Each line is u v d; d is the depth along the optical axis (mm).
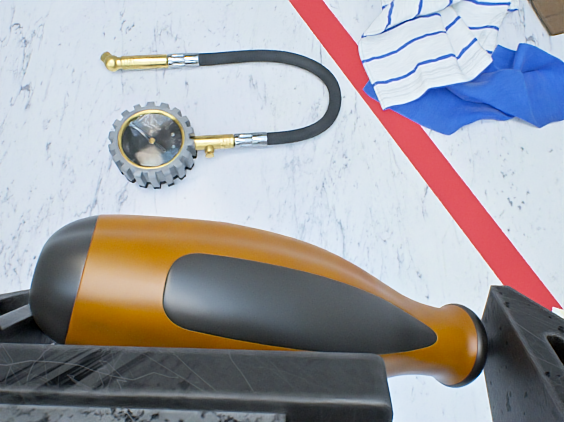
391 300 97
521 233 412
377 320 91
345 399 52
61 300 75
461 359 104
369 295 92
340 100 433
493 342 107
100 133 429
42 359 58
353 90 449
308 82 451
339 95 433
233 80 449
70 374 56
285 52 446
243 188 417
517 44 470
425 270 400
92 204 409
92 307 75
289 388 54
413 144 434
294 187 419
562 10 480
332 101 431
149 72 449
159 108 406
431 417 366
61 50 454
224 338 78
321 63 457
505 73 426
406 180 424
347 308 87
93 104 438
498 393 104
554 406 81
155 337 77
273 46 462
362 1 480
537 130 442
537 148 436
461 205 418
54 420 53
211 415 54
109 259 77
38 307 77
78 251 77
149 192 414
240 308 79
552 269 403
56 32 460
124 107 438
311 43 464
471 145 436
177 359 57
